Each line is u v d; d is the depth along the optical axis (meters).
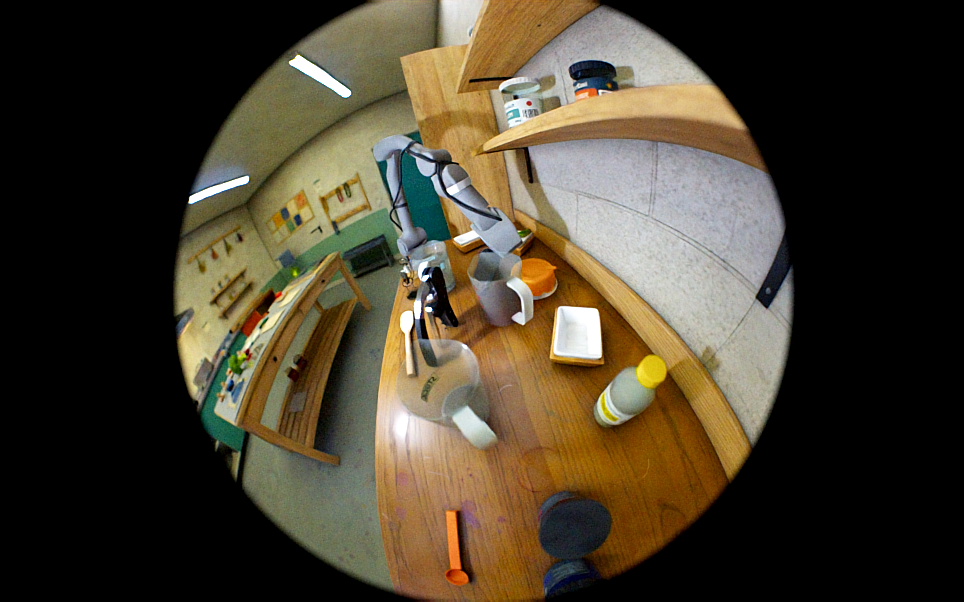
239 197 1.089
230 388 0.329
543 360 0.334
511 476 0.189
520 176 0.690
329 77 0.560
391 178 0.488
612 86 0.110
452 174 0.375
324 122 1.356
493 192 0.861
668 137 0.090
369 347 1.689
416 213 3.002
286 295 1.209
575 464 0.179
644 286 0.284
